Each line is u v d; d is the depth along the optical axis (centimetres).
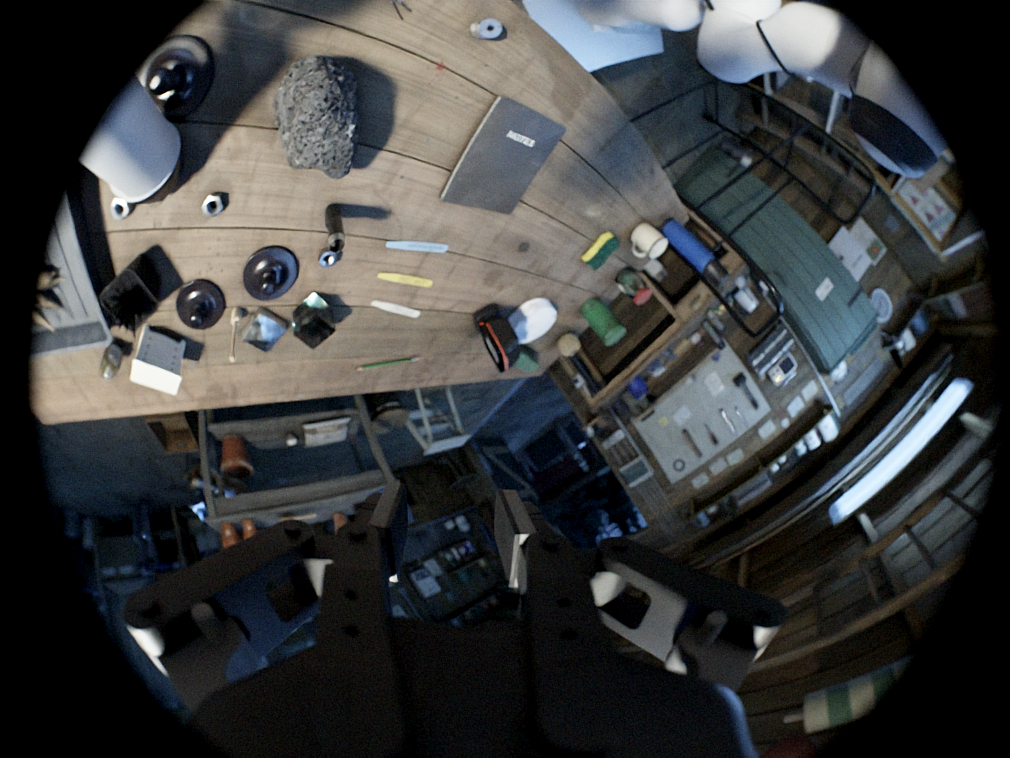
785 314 158.2
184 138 8.9
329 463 268.6
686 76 90.1
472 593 363.4
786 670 38.0
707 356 211.6
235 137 14.4
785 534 129.0
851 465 94.7
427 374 87.0
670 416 243.5
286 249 33.3
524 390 388.5
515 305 82.3
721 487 211.8
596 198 61.0
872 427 91.3
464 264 60.2
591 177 54.5
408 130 29.9
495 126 34.7
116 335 14.0
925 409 50.1
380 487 152.2
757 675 47.8
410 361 77.5
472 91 28.3
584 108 37.5
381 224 41.7
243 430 120.5
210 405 41.4
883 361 100.4
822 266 115.8
